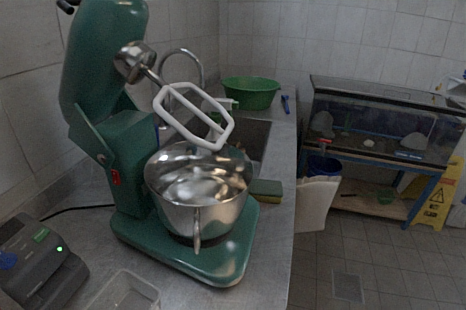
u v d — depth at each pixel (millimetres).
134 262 429
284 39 1541
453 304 850
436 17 1054
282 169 709
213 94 1454
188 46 1231
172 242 427
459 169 1185
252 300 356
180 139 1021
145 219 481
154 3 854
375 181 1754
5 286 253
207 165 520
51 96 526
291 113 1143
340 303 1013
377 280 1090
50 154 551
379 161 1242
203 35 1405
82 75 332
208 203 505
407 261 1159
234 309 344
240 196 344
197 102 1314
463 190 1428
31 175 505
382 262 1189
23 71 441
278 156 778
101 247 459
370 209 1464
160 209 364
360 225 1480
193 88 399
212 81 1688
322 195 1299
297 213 1381
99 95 369
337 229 1473
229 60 1780
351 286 1089
